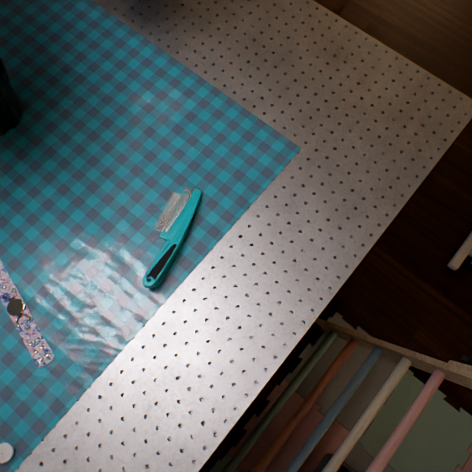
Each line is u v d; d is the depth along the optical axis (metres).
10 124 0.886
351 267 0.817
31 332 0.776
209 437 0.728
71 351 0.769
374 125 0.910
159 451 0.732
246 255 0.824
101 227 0.839
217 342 0.775
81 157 0.885
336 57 0.961
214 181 0.869
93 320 0.786
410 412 1.124
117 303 0.795
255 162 0.882
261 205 0.855
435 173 1.864
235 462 1.447
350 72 0.950
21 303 0.787
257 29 0.984
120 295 0.799
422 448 1.530
